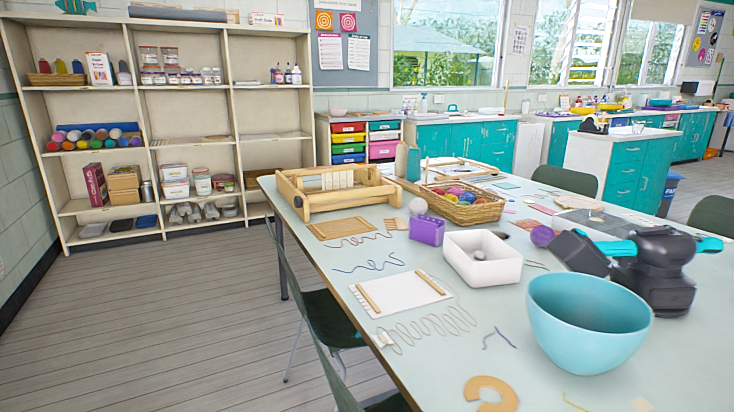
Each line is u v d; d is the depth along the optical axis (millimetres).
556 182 1747
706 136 5256
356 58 3363
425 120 3262
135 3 2367
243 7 2883
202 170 2977
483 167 2047
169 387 1457
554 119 3858
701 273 940
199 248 2651
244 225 3036
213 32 2753
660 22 4971
